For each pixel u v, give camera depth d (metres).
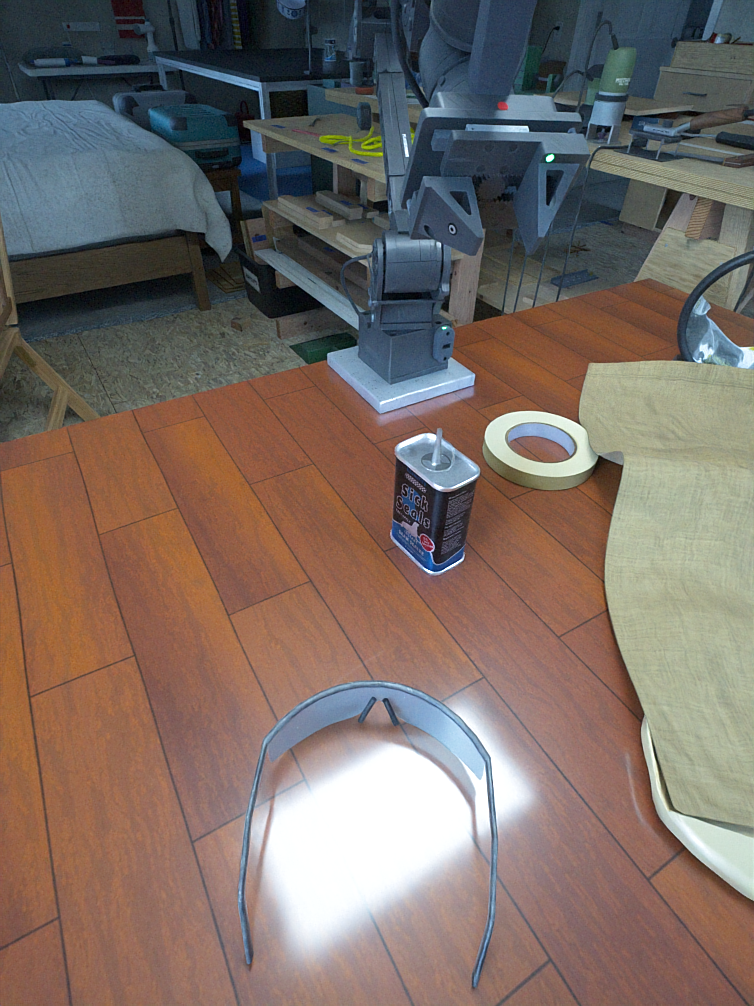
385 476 0.628
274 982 0.304
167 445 0.666
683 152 1.407
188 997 0.299
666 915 0.329
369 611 0.489
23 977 0.304
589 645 0.466
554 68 4.028
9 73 4.159
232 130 2.880
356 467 0.639
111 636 0.467
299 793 0.377
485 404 0.743
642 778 0.387
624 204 3.559
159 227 2.332
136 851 0.350
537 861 0.348
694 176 1.228
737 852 0.336
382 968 0.309
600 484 0.622
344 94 2.211
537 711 0.422
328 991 0.302
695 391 0.749
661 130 1.313
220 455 0.653
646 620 0.461
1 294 1.565
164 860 0.346
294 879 0.340
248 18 4.582
